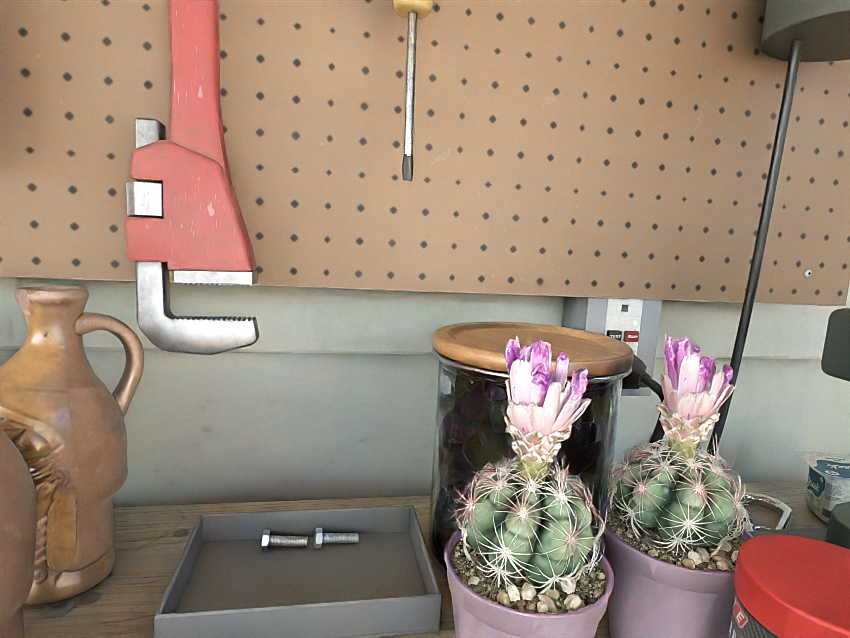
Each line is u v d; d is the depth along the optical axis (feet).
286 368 1.635
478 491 0.883
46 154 1.241
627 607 1.007
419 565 1.258
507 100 1.414
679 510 0.955
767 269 1.641
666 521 0.972
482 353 1.093
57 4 1.197
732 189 1.576
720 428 1.558
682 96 1.501
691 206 1.561
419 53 1.354
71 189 1.262
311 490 1.684
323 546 1.323
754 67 1.526
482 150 1.423
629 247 1.546
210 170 1.128
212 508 1.495
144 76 1.252
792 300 1.676
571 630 0.797
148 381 1.565
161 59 1.252
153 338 1.168
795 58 1.372
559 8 1.400
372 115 1.358
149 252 1.125
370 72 1.341
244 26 1.273
